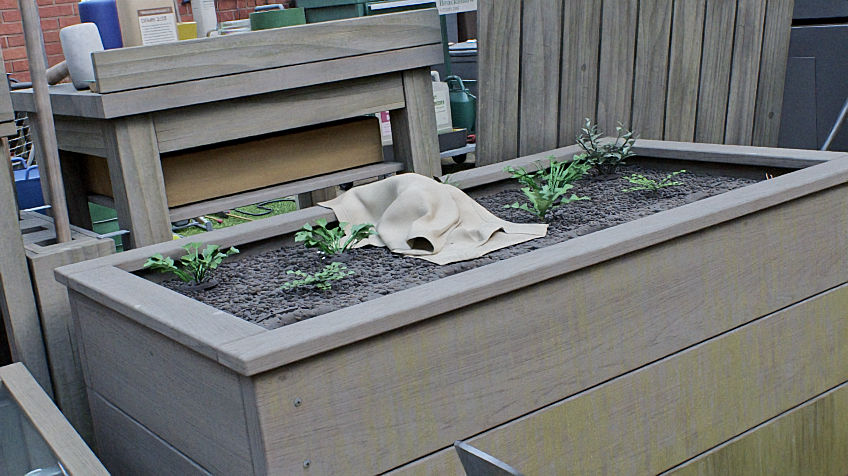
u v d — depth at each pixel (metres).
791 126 2.915
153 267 1.625
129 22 1.937
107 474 1.375
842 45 2.739
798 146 2.911
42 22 6.506
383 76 2.087
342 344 1.216
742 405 1.679
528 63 2.165
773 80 2.667
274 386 1.184
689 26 2.423
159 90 1.803
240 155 2.012
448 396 1.331
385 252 1.764
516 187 2.162
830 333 1.794
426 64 2.113
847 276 1.803
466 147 5.112
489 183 2.120
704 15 2.450
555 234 1.735
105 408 1.662
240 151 2.011
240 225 1.851
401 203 1.809
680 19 2.398
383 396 1.273
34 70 1.782
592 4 2.223
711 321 1.609
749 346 1.671
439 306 1.290
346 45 2.003
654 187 1.948
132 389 1.527
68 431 1.467
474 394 1.355
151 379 1.448
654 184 2.052
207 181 1.979
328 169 2.126
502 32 2.101
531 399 1.413
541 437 1.433
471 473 1.235
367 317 1.242
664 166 2.175
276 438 1.194
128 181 1.812
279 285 1.609
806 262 1.731
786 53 2.667
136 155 1.814
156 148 1.833
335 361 1.227
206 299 1.599
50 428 1.474
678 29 2.403
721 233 1.598
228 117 1.908
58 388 1.781
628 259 1.488
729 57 2.539
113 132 1.796
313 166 2.106
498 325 1.364
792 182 1.693
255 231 1.808
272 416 1.188
